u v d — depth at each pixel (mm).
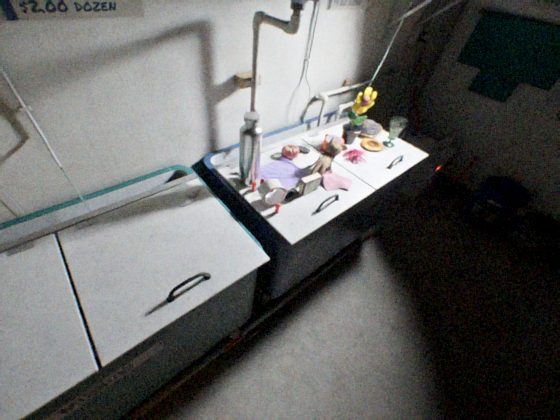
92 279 699
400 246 1902
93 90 750
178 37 806
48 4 589
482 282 1749
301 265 1159
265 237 979
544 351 1460
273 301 1515
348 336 1416
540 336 1520
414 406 1219
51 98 700
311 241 1028
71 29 641
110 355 580
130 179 1009
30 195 815
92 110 779
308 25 1093
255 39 888
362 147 1322
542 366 1401
